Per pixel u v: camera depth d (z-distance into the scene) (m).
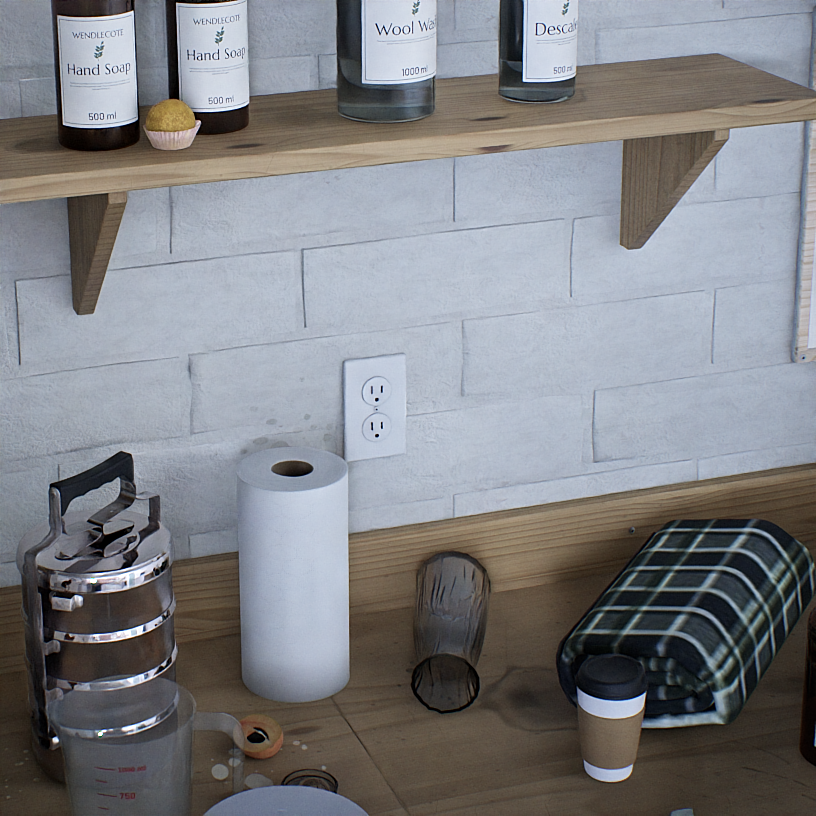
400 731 1.977
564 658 1.965
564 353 2.208
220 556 2.147
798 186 2.235
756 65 2.170
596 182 2.157
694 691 1.933
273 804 1.689
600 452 2.259
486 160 2.112
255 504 1.981
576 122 1.879
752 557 2.086
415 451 2.190
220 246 2.055
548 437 2.234
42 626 1.837
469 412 2.196
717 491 2.294
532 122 1.881
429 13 1.872
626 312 2.215
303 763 1.926
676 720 1.925
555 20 1.921
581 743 1.884
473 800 1.859
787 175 2.222
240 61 1.857
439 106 1.950
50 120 1.935
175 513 2.128
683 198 2.197
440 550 2.211
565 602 2.223
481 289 2.154
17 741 1.976
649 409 2.260
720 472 2.313
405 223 2.109
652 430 2.269
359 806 1.855
